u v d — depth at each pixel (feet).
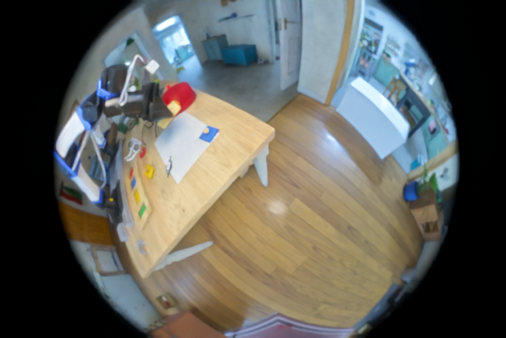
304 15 1.475
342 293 1.476
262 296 2.029
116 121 3.332
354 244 2.234
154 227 0.871
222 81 6.139
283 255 2.571
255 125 1.162
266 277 2.336
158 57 3.825
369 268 1.600
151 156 1.259
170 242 0.802
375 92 2.464
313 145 3.692
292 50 3.302
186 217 0.893
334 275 1.952
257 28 4.234
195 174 1.044
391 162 2.870
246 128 1.163
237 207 3.274
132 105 0.472
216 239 2.956
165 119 0.864
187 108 1.492
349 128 3.762
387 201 2.403
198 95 1.598
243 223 3.076
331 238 2.515
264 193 3.334
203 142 1.173
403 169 2.555
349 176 3.103
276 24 7.360
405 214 1.822
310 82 4.015
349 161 3.284
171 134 1.331
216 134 1.186
